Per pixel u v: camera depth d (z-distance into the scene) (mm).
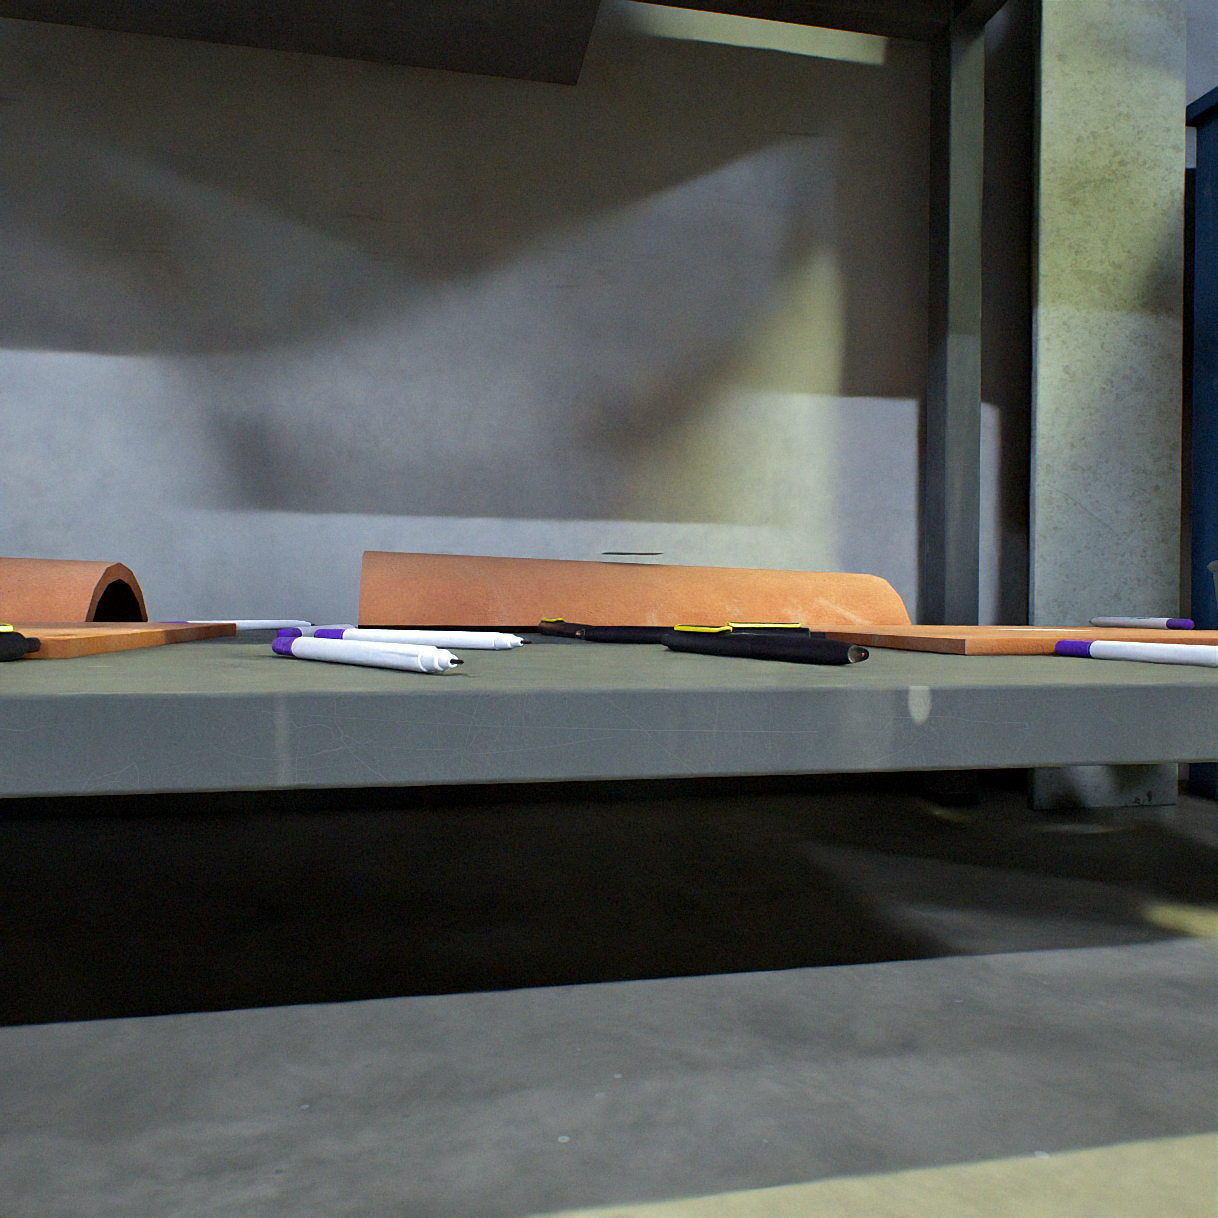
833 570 1029
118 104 881
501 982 501
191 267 895
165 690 228
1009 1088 394
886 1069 409
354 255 925
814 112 1020
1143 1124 367
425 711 238
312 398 918
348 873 701
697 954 543
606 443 977
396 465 935
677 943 561
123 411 885
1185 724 283
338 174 922
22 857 738
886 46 1036
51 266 871
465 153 946
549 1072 404
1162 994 492
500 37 793
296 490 916
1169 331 961
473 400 949
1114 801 953
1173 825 879
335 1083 394
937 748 267
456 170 944
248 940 560
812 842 805
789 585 815
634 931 581
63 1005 468
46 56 869
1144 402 956
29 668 300
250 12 762
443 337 943
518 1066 409
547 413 965
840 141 1026
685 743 252
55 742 221
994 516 1067
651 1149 348
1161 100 957
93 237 878
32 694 221
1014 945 562
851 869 723
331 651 334
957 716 268
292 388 915
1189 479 1118
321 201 919
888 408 1040
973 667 343
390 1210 311
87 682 249
